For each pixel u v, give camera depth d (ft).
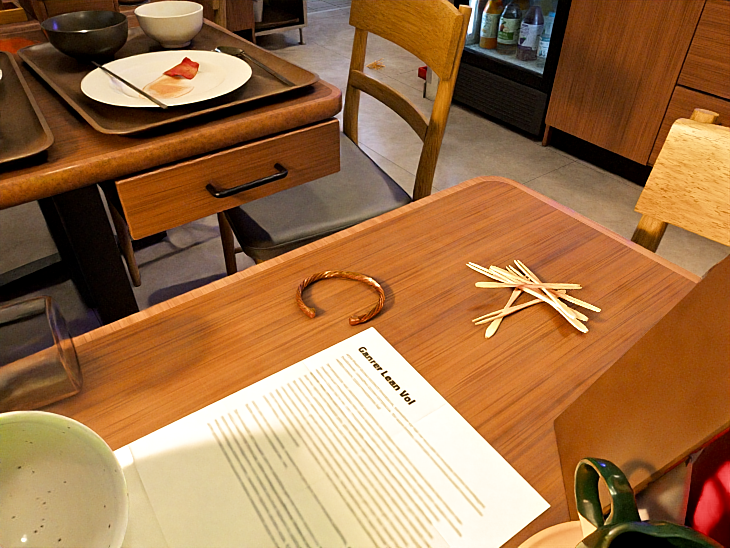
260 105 2.414
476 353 1.270
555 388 1.192
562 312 1.359
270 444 1.074
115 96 2.301
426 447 1.072
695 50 5.524
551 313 1.379
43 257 5.488
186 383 1.194
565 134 7.308
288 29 10.684
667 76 5.833
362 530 0.943
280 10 11.243
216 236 5.799
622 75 6.222
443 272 1.504
